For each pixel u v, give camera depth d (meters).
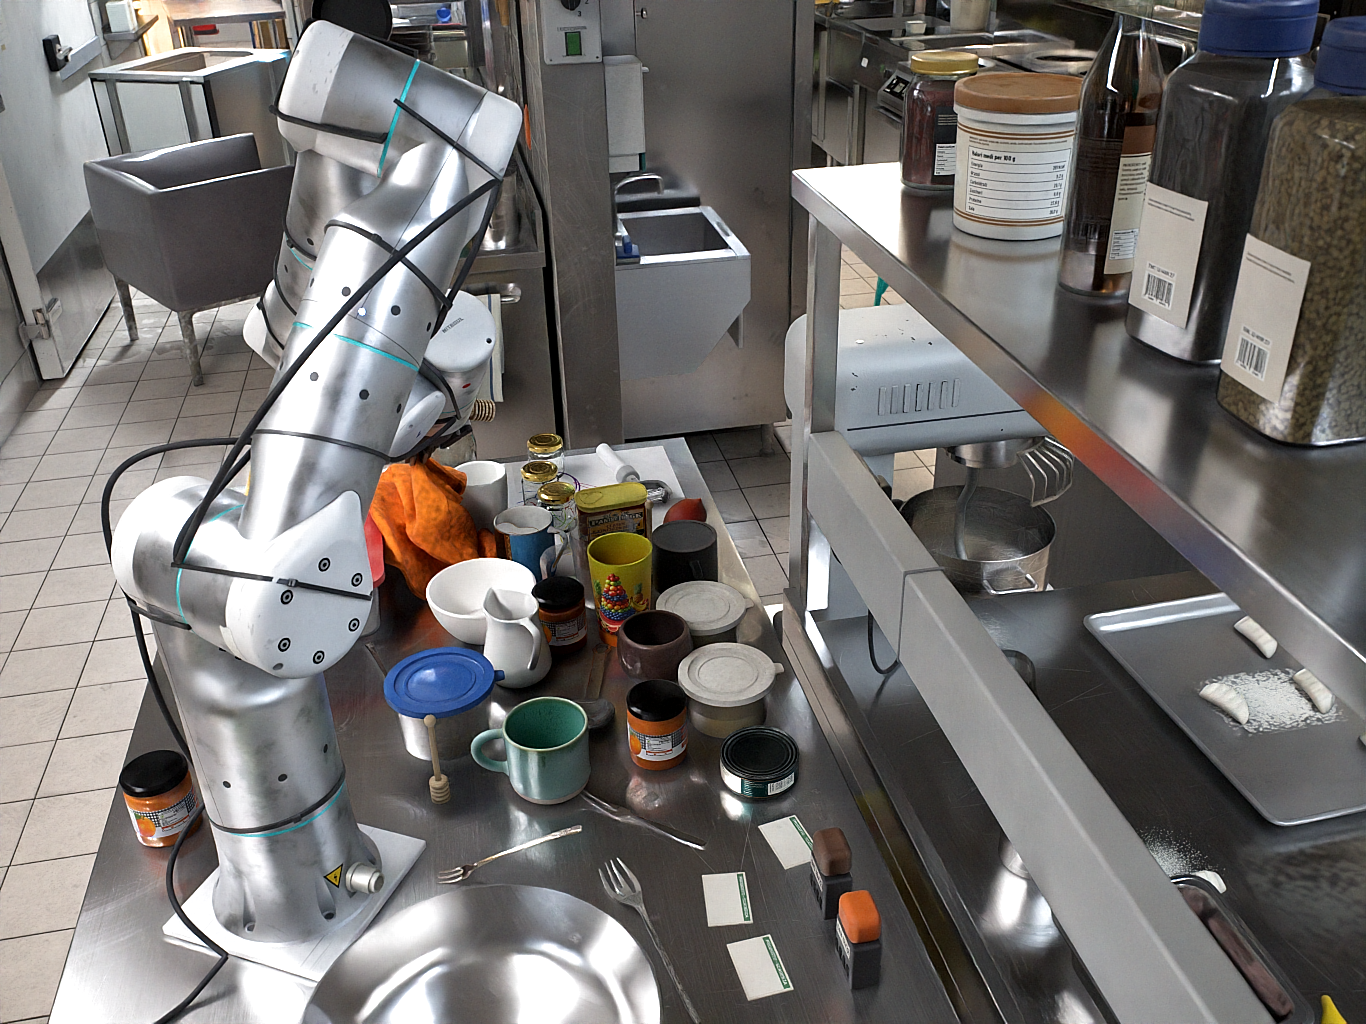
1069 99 1.034
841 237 1.202
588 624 1.599
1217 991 0.742
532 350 3.075
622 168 2.894
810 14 3.313
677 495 1.899
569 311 2.954
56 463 4.064
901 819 1.231
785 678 1.486
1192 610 1.630
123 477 3.961
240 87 5.841
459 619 1.504
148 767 1.254
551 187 2.806
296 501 0.944
